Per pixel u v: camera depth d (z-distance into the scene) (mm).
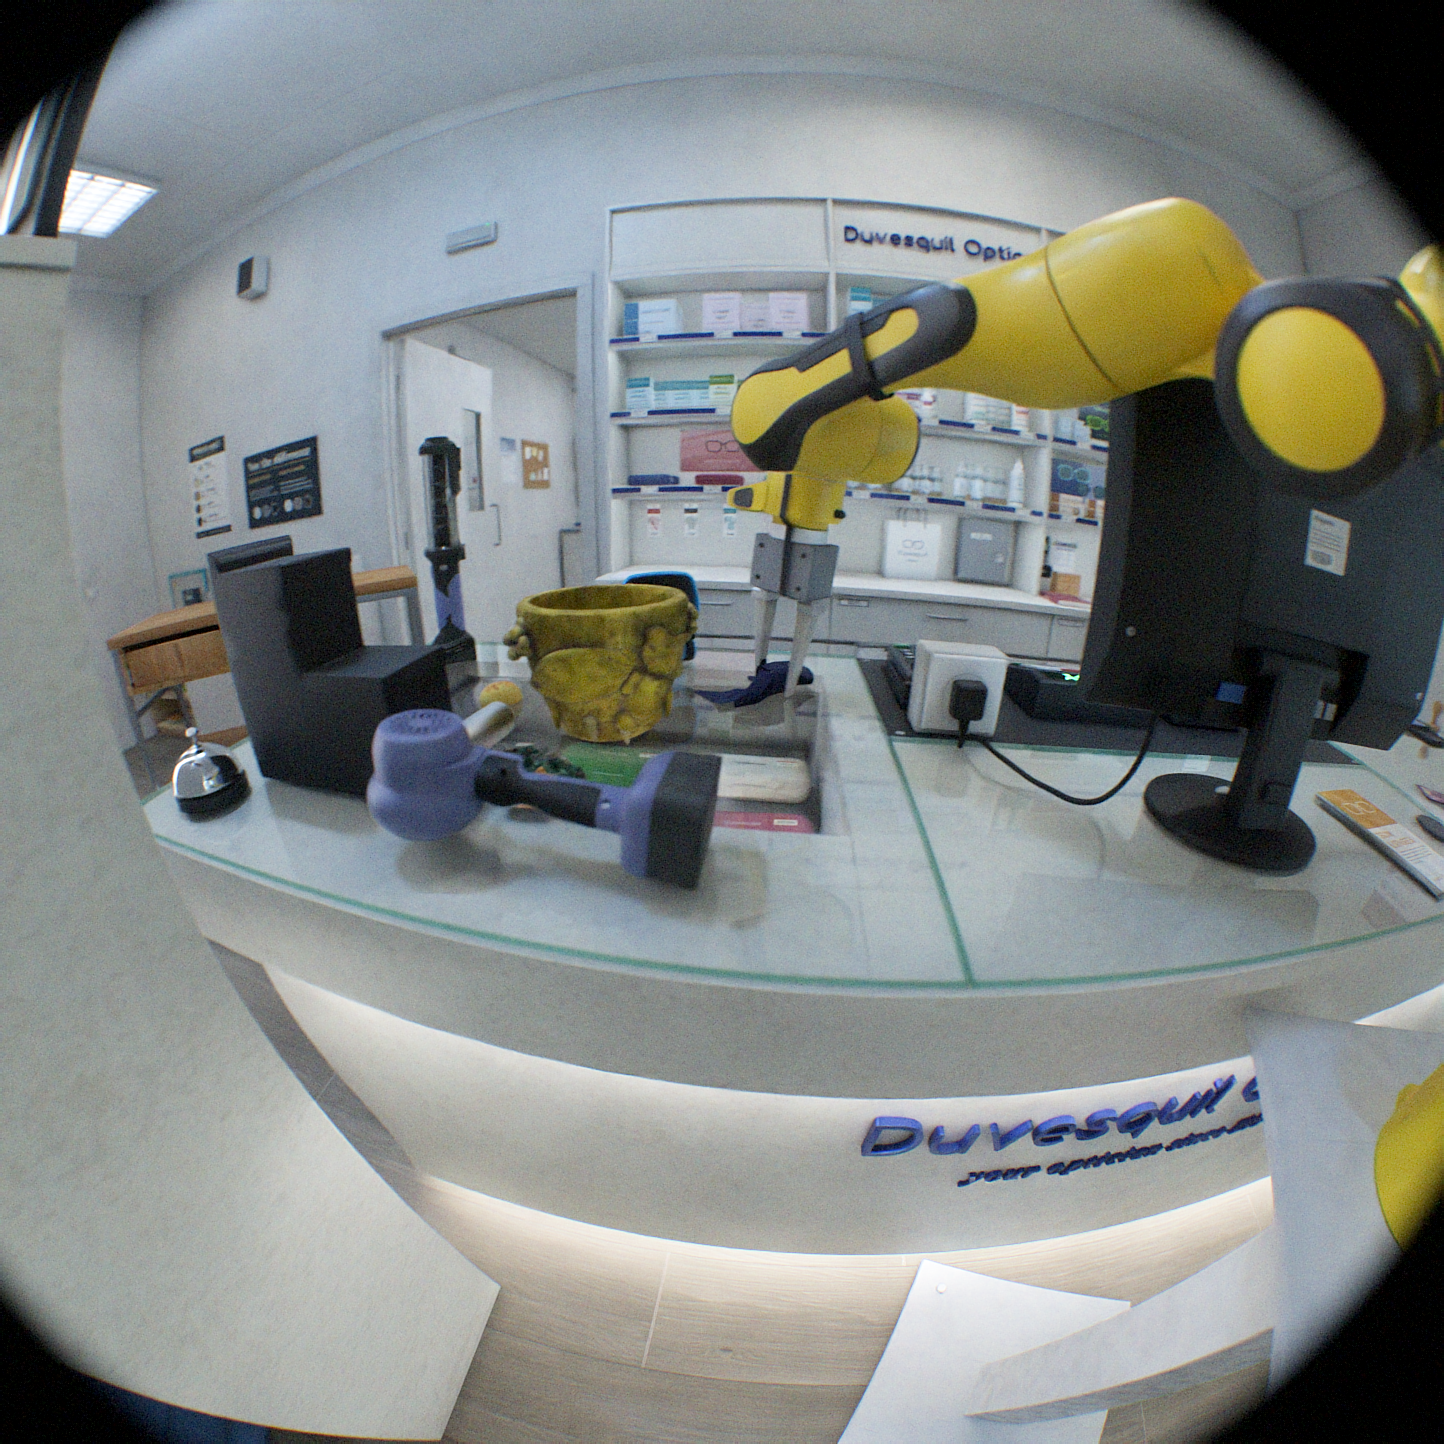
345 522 2400
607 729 527
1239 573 284
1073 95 990
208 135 970
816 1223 586
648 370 1933
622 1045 368
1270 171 758
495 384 4031
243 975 1241
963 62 1031
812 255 1477
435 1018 404
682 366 1908
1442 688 815
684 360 1897
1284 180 747
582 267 1796
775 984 282
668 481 1905
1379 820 306
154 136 782
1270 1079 199
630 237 1538
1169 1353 160
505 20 921
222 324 2029
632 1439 389
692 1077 371
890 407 429
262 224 1764
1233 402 140
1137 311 182
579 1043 376
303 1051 1056
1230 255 127
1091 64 765
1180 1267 461
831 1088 353
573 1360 520
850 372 331
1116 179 1175
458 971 368
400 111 1343
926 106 1246
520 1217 775
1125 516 313
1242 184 923
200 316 2013
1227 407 145
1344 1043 189
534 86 1370
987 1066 323
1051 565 1935
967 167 1346
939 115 1254
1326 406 98
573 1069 486
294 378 2129
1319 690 277
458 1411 396
